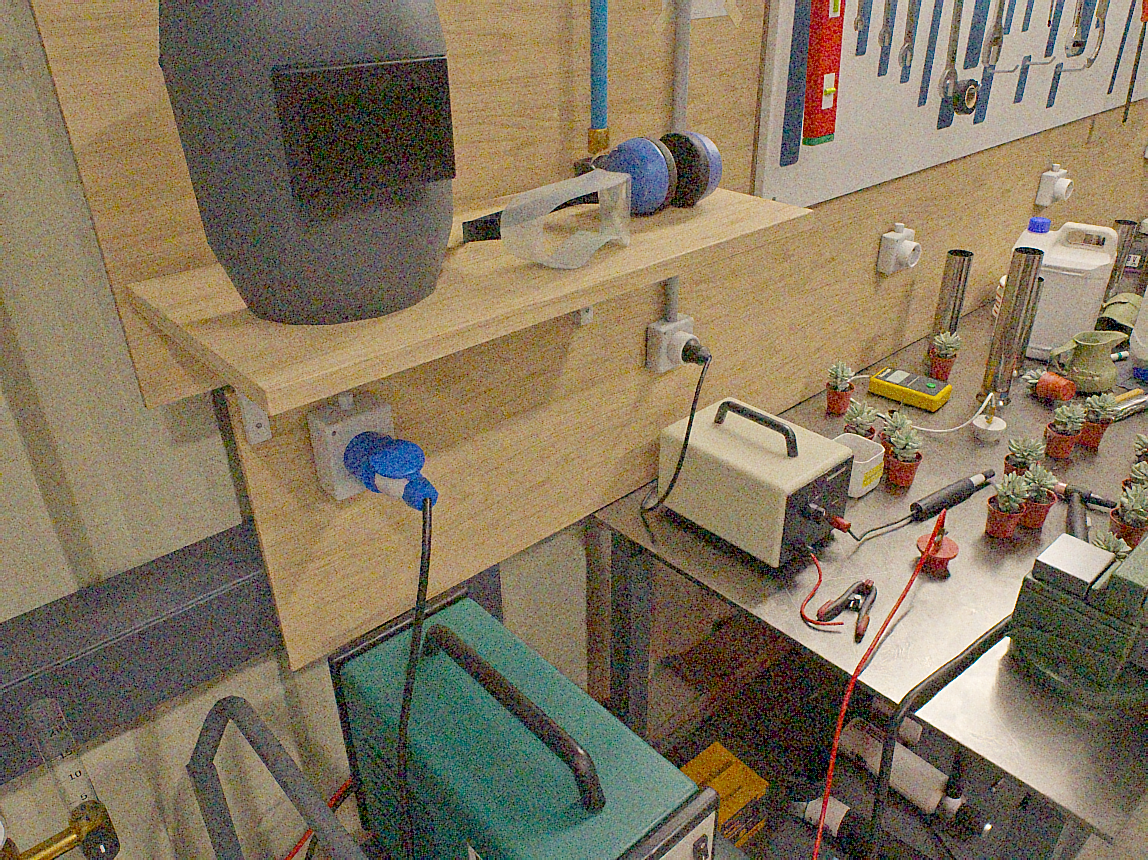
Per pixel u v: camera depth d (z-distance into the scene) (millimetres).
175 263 850
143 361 864
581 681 1819
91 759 1128
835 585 1267
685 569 1303
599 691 1955
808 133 1334
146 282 829
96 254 918
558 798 910
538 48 1038
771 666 2142
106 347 961
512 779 932
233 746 1273
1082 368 1748
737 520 1302
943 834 1712
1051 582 1085
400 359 698
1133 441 1604
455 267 853
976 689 1091
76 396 994
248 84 613
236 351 689
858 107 1483
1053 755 1003
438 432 1150
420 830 1041
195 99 636
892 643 1163
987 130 1820
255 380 644
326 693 1409
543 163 1105
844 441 1510
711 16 1206
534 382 1234
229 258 701
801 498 1243
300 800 837
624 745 968
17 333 931
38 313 938
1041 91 1922
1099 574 1065
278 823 1389
